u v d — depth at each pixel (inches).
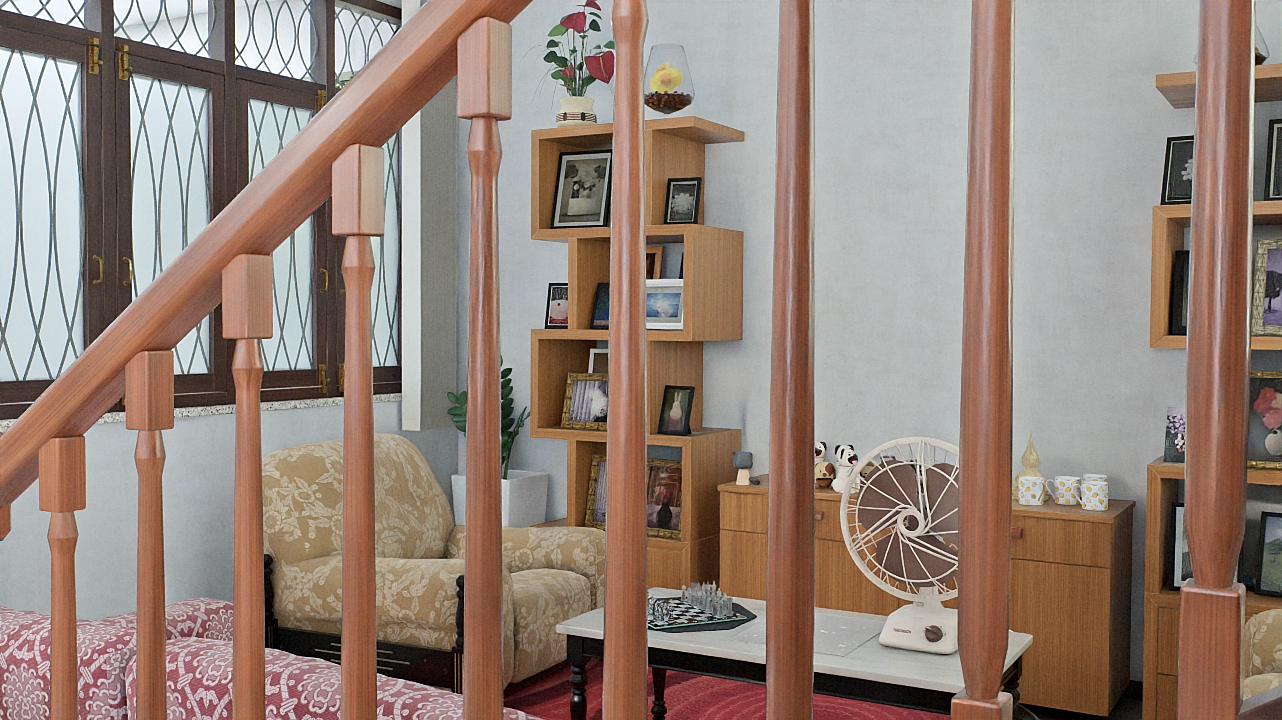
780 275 34.99
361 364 43.34
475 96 40.05
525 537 180.32
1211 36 29.32
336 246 197.66
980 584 32.29
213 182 176.38
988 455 32.12
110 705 73.14
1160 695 148.37
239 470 46.24
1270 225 156.60
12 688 76.73
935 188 177.85
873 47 181.91
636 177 37.59
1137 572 165.60
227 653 70.22
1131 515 163.58
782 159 34.90
